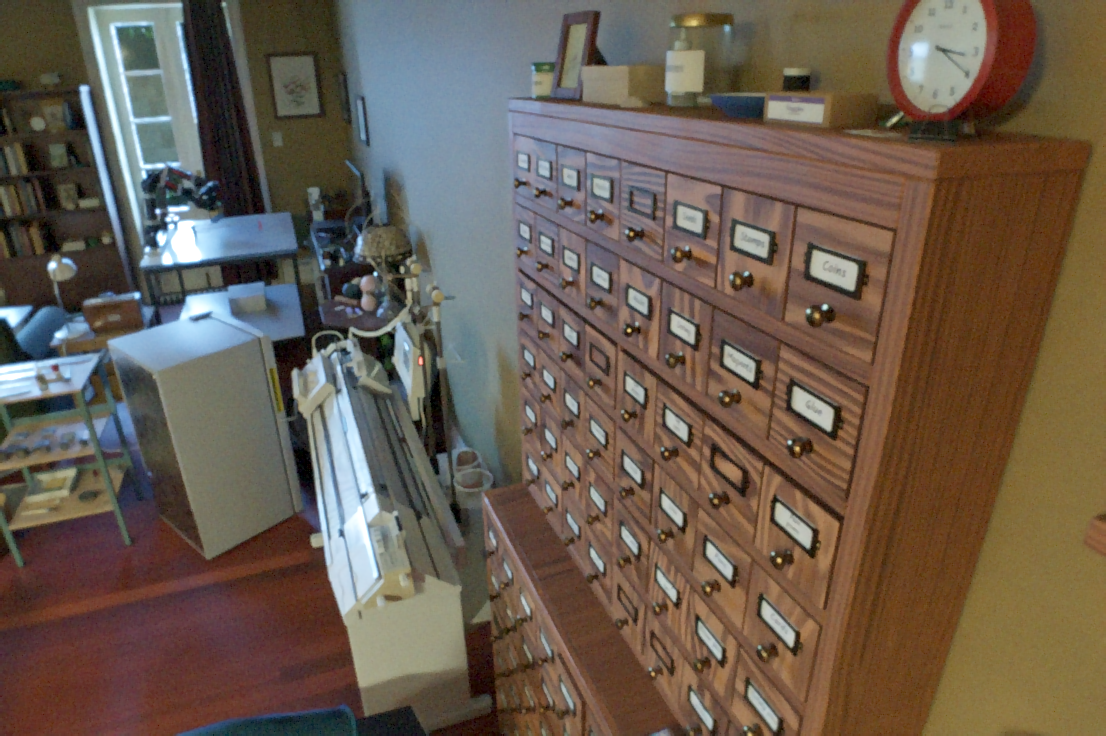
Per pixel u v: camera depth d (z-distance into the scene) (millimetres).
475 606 1996
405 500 1869
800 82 741
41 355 3319
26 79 4958
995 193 485
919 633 675
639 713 1007
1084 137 515
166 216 4630
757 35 852
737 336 702
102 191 5154
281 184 5910
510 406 2253
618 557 1056
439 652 1901
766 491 696
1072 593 581
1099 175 509
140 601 2521
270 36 5463
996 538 648
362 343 3435
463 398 2953
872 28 687
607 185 926
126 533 2805
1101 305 524
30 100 4994
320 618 2443
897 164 483
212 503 2678
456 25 2130
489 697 2063
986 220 491
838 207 544
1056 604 597
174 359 2482
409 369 2241
